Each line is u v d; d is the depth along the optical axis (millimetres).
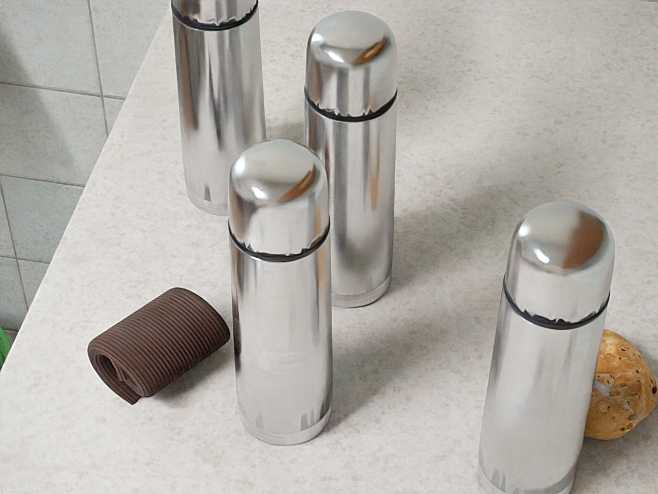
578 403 954
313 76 1013
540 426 960
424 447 1069
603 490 1043
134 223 1227
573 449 992
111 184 1260
